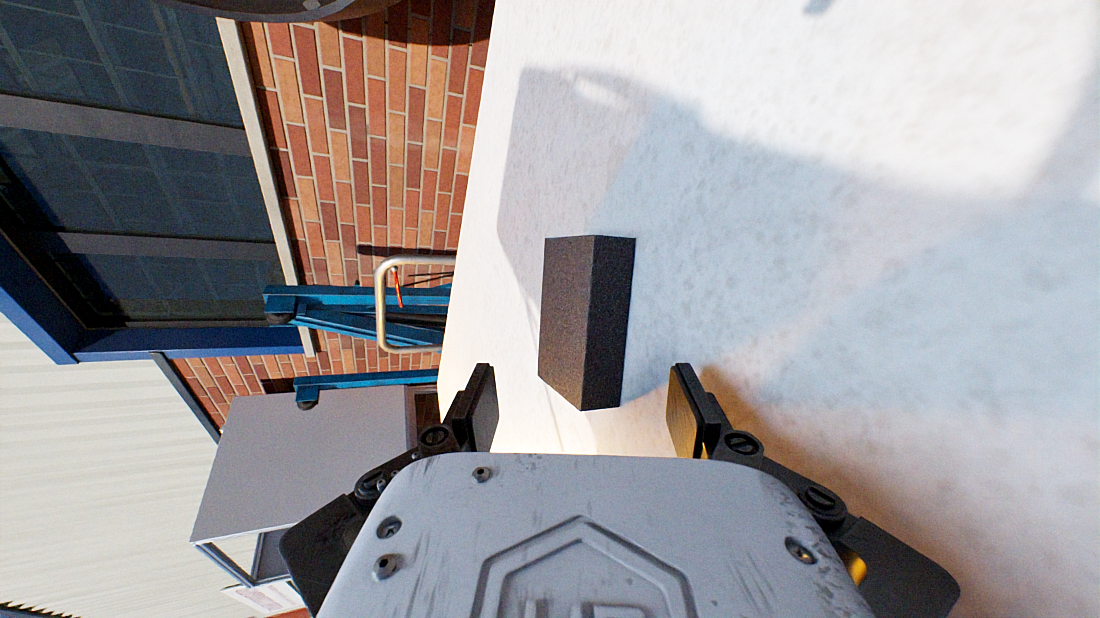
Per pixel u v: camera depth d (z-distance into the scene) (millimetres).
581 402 211
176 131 1516
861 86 108
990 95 85
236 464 2095
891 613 77
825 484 118
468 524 78
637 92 203
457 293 732
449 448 118
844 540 92
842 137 112
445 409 903
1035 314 79
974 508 88
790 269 127
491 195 488
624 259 205
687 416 131
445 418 141
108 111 1416
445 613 63
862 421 108
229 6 946
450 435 124
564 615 62
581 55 261
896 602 79
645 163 198
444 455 96
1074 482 75
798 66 124
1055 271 77
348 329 1919
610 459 91
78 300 1952
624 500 80
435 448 119
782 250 130
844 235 112
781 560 68
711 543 71
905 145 99
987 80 85
